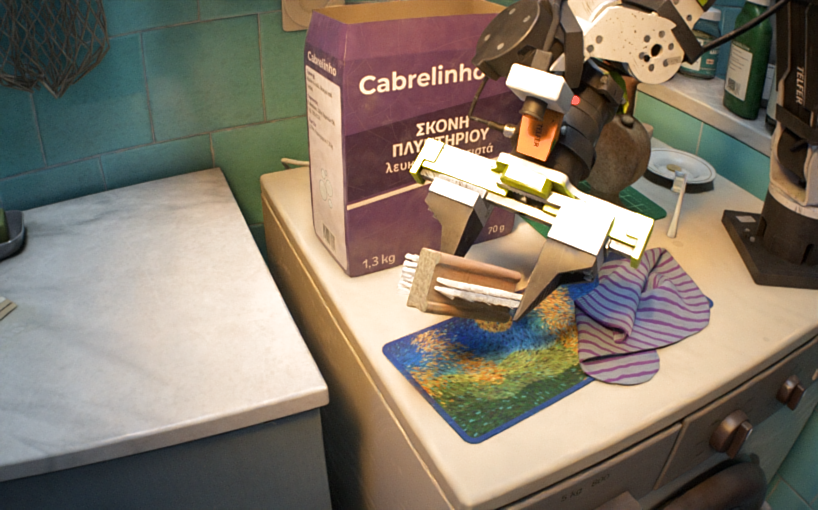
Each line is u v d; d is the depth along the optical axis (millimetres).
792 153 550
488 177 466
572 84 432
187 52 724
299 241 652
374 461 565
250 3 727
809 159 526
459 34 516
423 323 536
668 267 599
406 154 549
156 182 769
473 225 464
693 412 475
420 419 442
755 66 765
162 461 447
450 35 513
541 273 424
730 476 588
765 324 526
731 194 763
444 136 559
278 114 820
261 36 755
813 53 465
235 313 543
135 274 592
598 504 471
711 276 596
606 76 442
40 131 685
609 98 445
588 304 532
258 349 504
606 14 404
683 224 689
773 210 594
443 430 433
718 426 508
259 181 859
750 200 750
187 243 642
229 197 731
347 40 476
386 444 513
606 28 410
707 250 640
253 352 500
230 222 680
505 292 427
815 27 448
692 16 421
